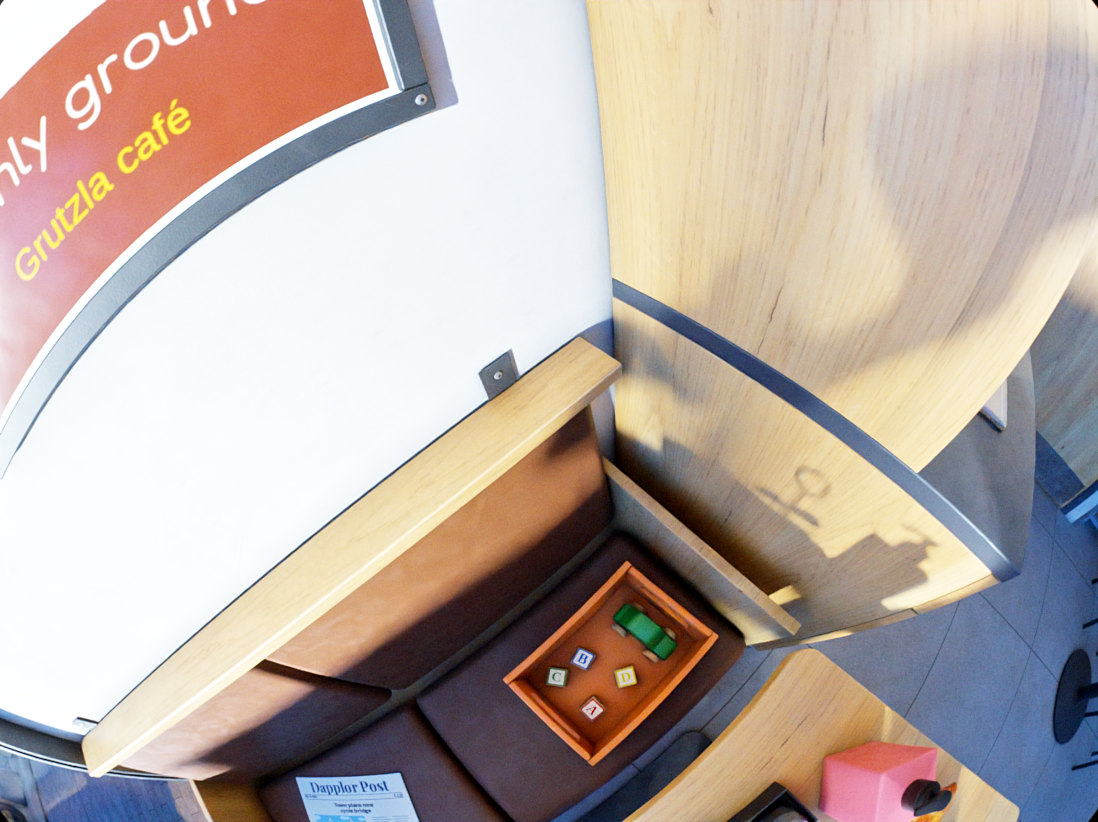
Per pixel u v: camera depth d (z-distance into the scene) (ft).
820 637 1.739
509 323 1.300
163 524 0.735
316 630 1.207
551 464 1.650
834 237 0.694
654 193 1.049
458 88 0.705
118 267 0.397
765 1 0.404
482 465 1.271
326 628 1.239
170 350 0.592
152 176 0.365
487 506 1.511
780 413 1.190
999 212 0.315
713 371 1.356
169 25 0.195
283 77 0.432
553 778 1.567
